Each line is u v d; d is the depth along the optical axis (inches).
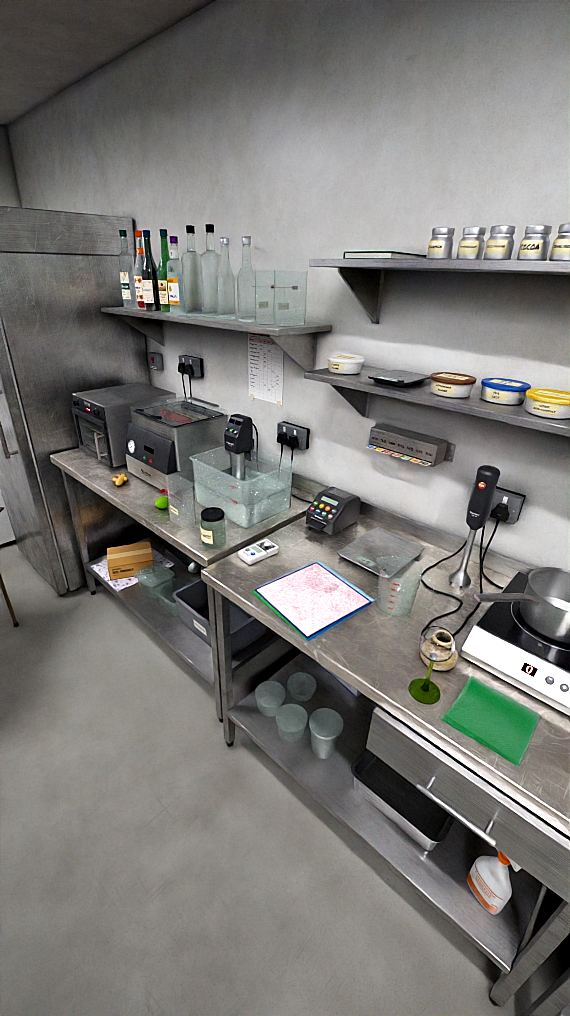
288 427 72.35
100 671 84.34
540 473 49.45
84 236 79.52
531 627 42.69
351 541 61.67
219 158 65.85
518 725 36.23
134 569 94.66
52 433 87.67
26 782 65.22
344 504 62.16
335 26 48.24
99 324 87.01
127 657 87.65
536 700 38.74
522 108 39.66
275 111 56.93
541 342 45.15
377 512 66.19
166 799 63.86
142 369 97.06
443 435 56.04
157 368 93.85
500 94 40.40
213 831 60.25
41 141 99.28
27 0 56.80
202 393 88.11
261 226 64.74
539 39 37.10
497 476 45.97
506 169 42.17
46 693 79.47
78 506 97.14
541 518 50.97
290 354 62.29
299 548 59.79
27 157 106.17
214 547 59.51
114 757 69.27
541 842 31.10
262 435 79.85
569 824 29.88
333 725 64.98
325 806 55.36
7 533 119.59
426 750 36.32
